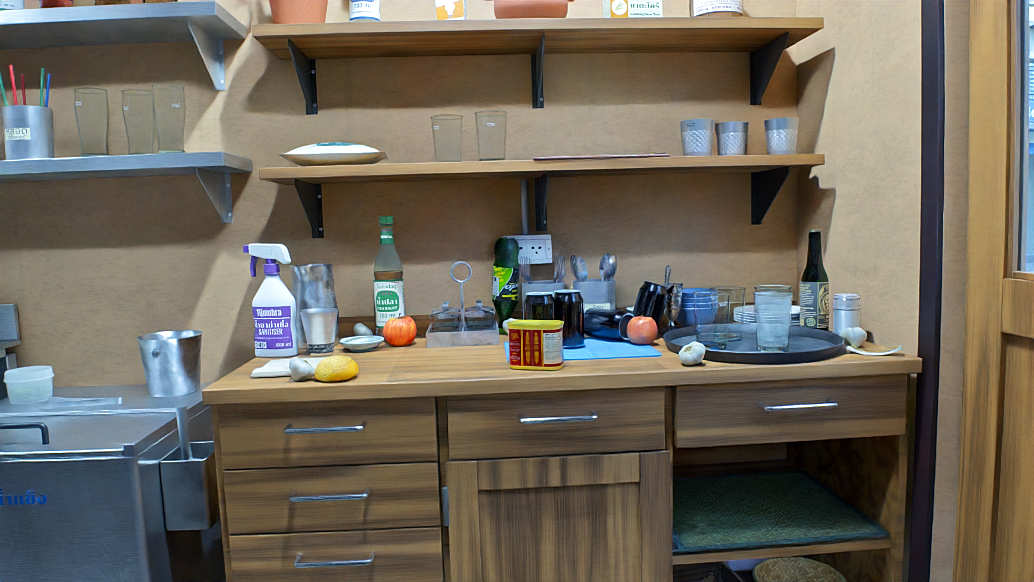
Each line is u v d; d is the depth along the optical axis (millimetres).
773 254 1762
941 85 1170
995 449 1133
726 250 1754
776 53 1585
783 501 1485
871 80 1395
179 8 1438
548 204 1719
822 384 1242
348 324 1682
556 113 1700
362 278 1709
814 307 1491
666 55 1703
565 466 1228
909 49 1264
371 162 1566
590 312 1542
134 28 1509
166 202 1666
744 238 1754
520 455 1221
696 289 1690
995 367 1128
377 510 1216
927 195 1215
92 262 1668
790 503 1473
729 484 1595
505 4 1502
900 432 1259
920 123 1243
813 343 1393
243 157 1667
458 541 1229
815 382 1240
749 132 1731
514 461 1222
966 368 1201
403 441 1207
